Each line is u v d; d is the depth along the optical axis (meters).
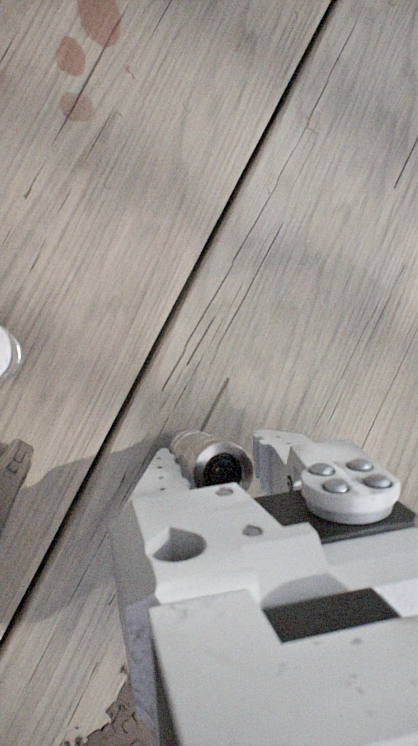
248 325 0.227
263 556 0.110
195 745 0.070
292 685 0.078
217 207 0.223
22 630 0.208
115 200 0.213
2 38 0.203
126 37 0.213
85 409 0.212
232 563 0.105
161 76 0.217
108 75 0.212
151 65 0.216
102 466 0.214
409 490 0.247
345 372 0.238
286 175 0.230
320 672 0.081
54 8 0.207
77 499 0.219
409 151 0.243
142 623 0.102
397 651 0.084
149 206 0.217
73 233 0.210
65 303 0.210
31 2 0.205
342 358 0.238
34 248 0.207
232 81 0.224
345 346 0.238
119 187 0.214
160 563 0.106
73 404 0.211
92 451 0.213
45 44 0.206
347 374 0.238
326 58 0.233
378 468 0.135
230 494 0.134
